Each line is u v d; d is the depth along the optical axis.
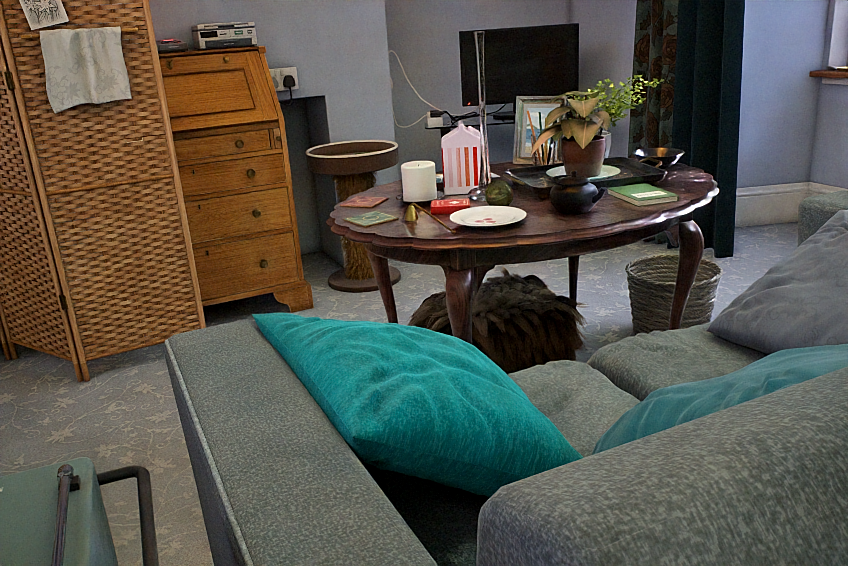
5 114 2.242
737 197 3.627
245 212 2.780
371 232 1.650
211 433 0.815
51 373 2.568
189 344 1.065
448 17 3.691
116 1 2.239
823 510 0.437
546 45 3.440
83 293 2.417
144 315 2.528
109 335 2.489
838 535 0.432
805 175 3.647
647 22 3.322
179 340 1.083
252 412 0.853
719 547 0.409
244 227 2.794
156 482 1.901
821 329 1.247
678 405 0.833
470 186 1.932
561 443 0.950
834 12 3.369
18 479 0.558
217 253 2.778
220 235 2.764
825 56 3.452
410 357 0.932
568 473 0.472
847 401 0.506
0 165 2.349
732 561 0.407
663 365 1.333
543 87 3.503
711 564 0.404
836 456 0.459
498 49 3.435
